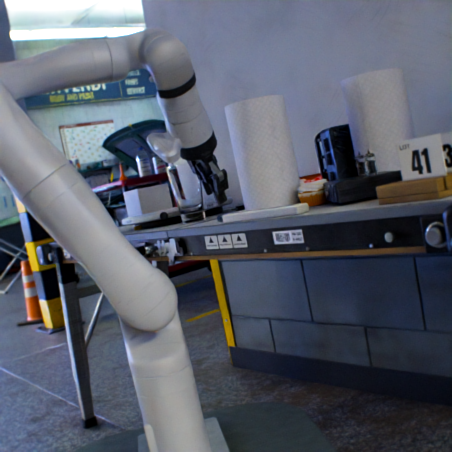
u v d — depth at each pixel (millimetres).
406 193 817
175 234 1222
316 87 1449
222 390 2099
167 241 1252
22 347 3457
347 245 869
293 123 1536
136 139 5984
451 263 1494
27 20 8330
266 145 1159
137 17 9405
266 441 964
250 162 1172
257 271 2117
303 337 1999
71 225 805
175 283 4794
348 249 873
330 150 1220
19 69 860
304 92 1483
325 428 1619
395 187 831
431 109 1216
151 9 1918
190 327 3169
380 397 1748
